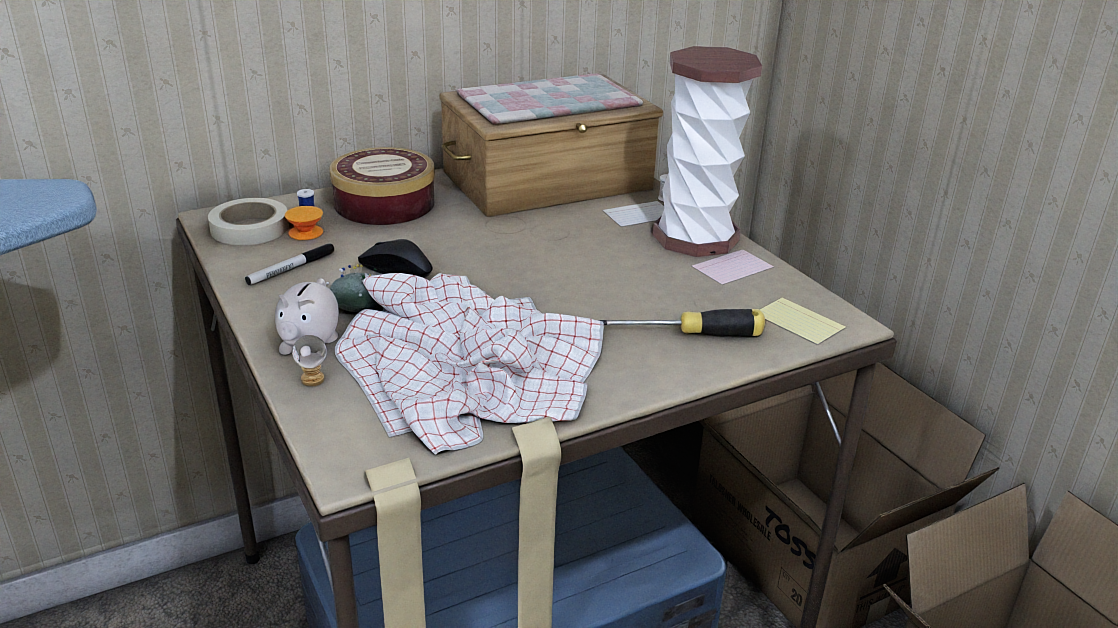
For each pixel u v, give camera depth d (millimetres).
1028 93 1484
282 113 1539
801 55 1899
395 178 1465
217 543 1849
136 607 1747
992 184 1577
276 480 1861
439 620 1484
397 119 1638
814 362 1201
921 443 1770
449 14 1596
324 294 1155
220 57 1455
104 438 1650
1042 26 1440
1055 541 1557
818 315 1279
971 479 1578
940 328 1741
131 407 1647
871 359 1248
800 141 1956
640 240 1458
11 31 1310
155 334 1608
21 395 1547
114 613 1734
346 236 1440
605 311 1274
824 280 1985
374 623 1473
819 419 1995
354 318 1205
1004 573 1571
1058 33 1420
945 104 1624
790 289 1341
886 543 1658
